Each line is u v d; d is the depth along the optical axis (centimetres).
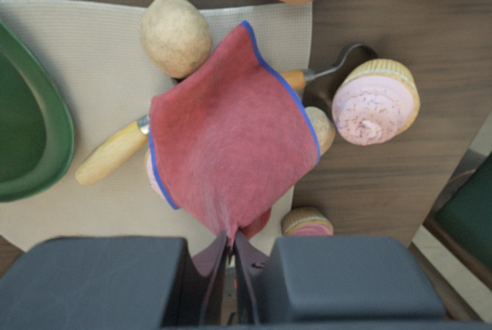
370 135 18.0
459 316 39.6
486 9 19.1
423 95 22.9
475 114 24.4
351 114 17.6
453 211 38.8
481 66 21.6
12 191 25.9
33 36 18.5
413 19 19.1
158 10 15.1
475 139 117.2
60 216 29.5
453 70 21.6
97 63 19.7
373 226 34.0
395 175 28.6
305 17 18.5
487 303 222.2
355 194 30.1
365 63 19.5
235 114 17.9
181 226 31.6
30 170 24.3
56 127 22.1
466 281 198.5
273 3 18.0
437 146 26.4
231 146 16.0
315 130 20.3
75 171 25.8
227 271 37.5
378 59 19.1
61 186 26.9
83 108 21.8
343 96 18.2
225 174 14.9
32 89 20.1
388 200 31.0
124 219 30.5
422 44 20.2
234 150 15.7
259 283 5.1
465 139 26.1
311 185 28.8
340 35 19.5
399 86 16.7
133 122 21.5
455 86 22.5
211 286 6.4
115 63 19.8
